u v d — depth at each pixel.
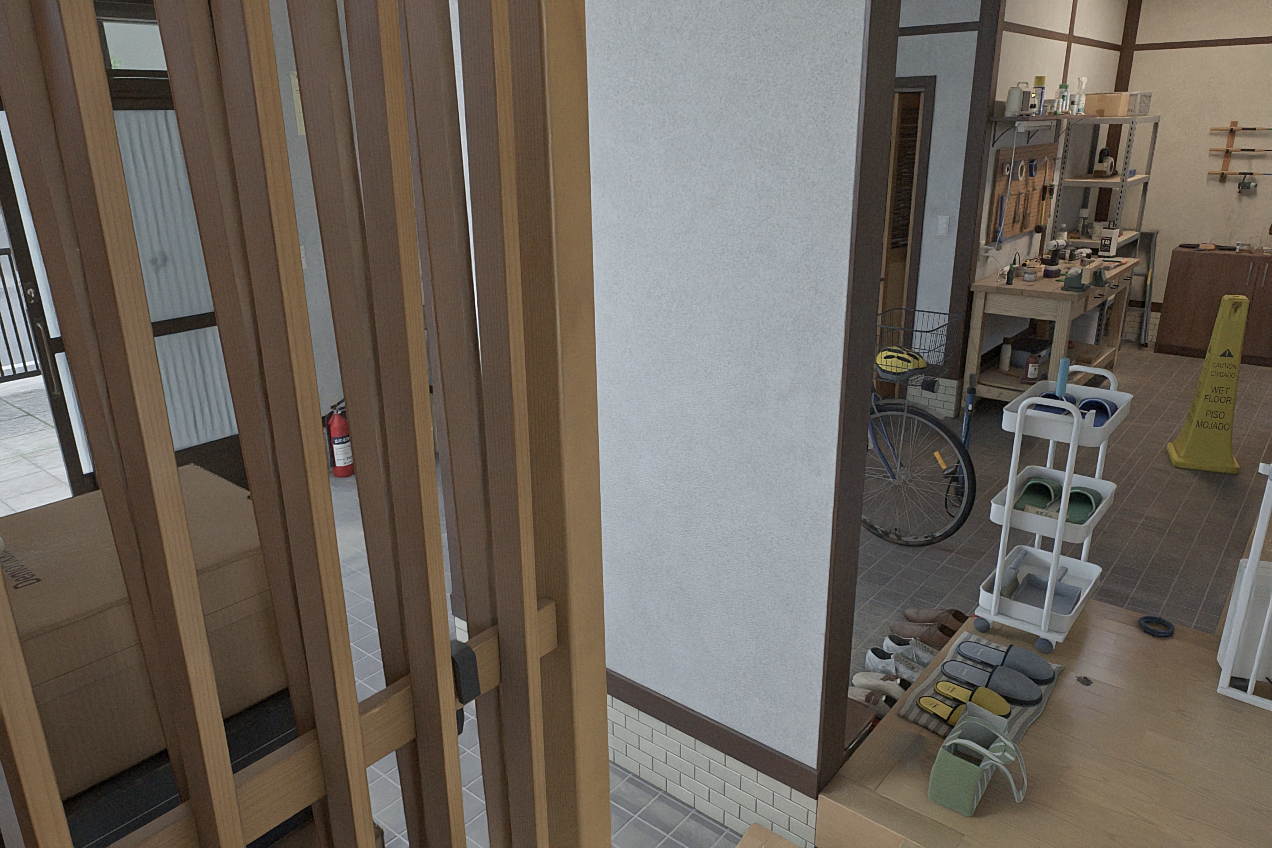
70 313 0.368
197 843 0.438
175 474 0.364
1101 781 2.188
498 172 0.467
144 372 0.347
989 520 4.210
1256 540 2.278
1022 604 2.707
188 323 4.214
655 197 2.012
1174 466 4.806
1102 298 5.587
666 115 1.934
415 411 0.453
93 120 0.316
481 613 0.593
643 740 2.552
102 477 0.401
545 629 0.614
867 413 1.936
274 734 0.586
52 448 5.391
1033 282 5.364
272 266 0.385
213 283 0.423
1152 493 4.472
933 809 2.110
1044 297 5.105
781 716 2.188
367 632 3.381
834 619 2.025
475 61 0.457
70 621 0.482
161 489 0.361
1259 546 2.277
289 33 4.279
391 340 0.450
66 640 0.481
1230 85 6.596
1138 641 2.760
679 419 2.143
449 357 0.537
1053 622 2.662
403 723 0.528
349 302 0.466
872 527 4.048
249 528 0.588
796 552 2.024
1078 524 2.664
